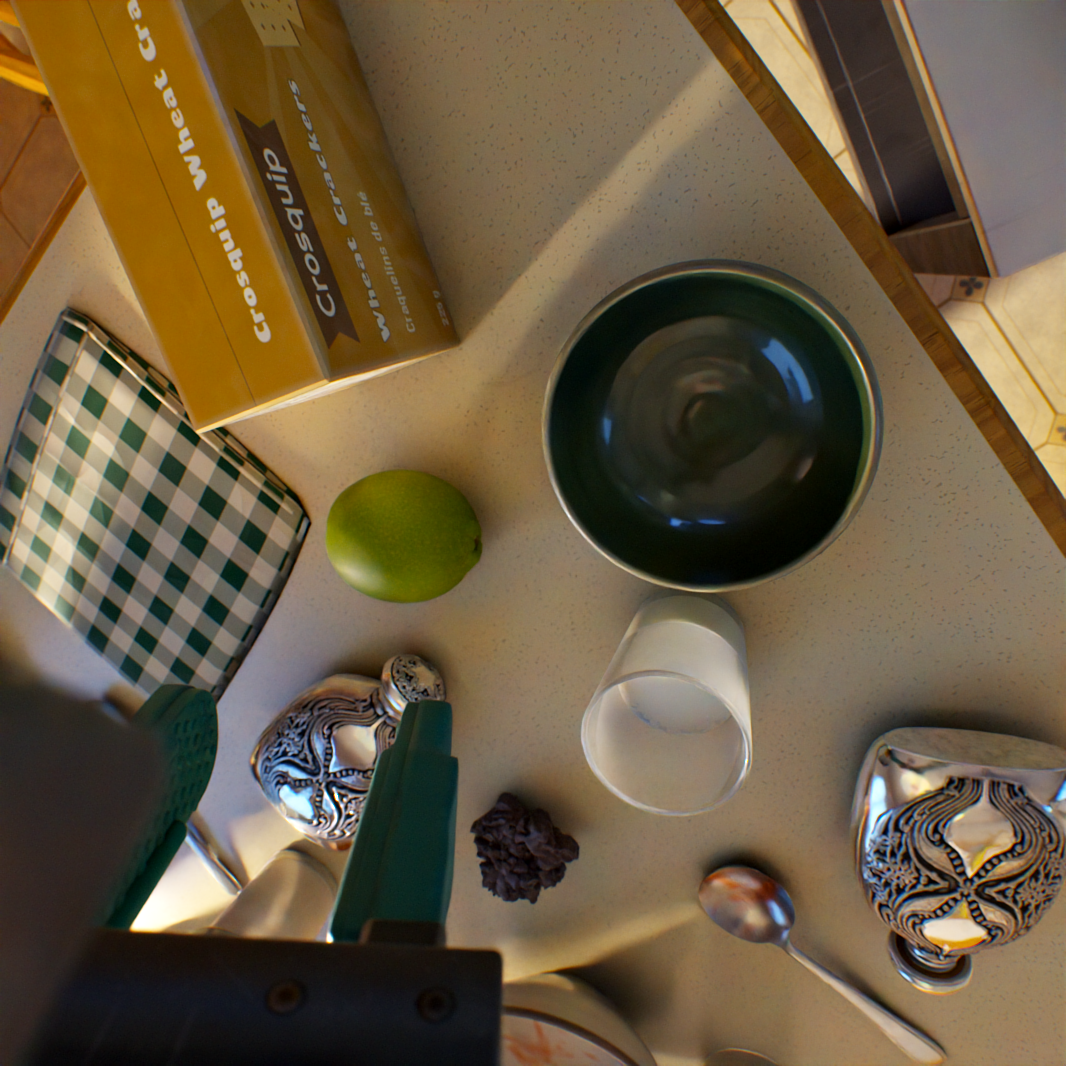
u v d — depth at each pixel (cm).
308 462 37.1
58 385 39.8
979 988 35.7
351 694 37.5
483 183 29.9
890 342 27.4
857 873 32.0
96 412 39.6
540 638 36.4
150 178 22.2
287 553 39.1
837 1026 39.1
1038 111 36.8
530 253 30.3
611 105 27.5
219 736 46.0
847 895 36.1
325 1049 7.8
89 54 21.4
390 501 30.7
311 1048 7.8
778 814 35.7
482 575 36.2
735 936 39.1
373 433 35.4
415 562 30.7
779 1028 40.4
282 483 37.8
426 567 30.9
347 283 24.9
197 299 23.1
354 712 37.1
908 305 26.8
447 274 31.7
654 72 26.7
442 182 30.4
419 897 11.2
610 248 29.3
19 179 124.7
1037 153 37.4
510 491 34.2
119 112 21.7
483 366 32.6
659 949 41.0
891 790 29.4
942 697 31.3
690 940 40.1
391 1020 8.2
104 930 9.0
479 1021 8.3
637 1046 38.0
